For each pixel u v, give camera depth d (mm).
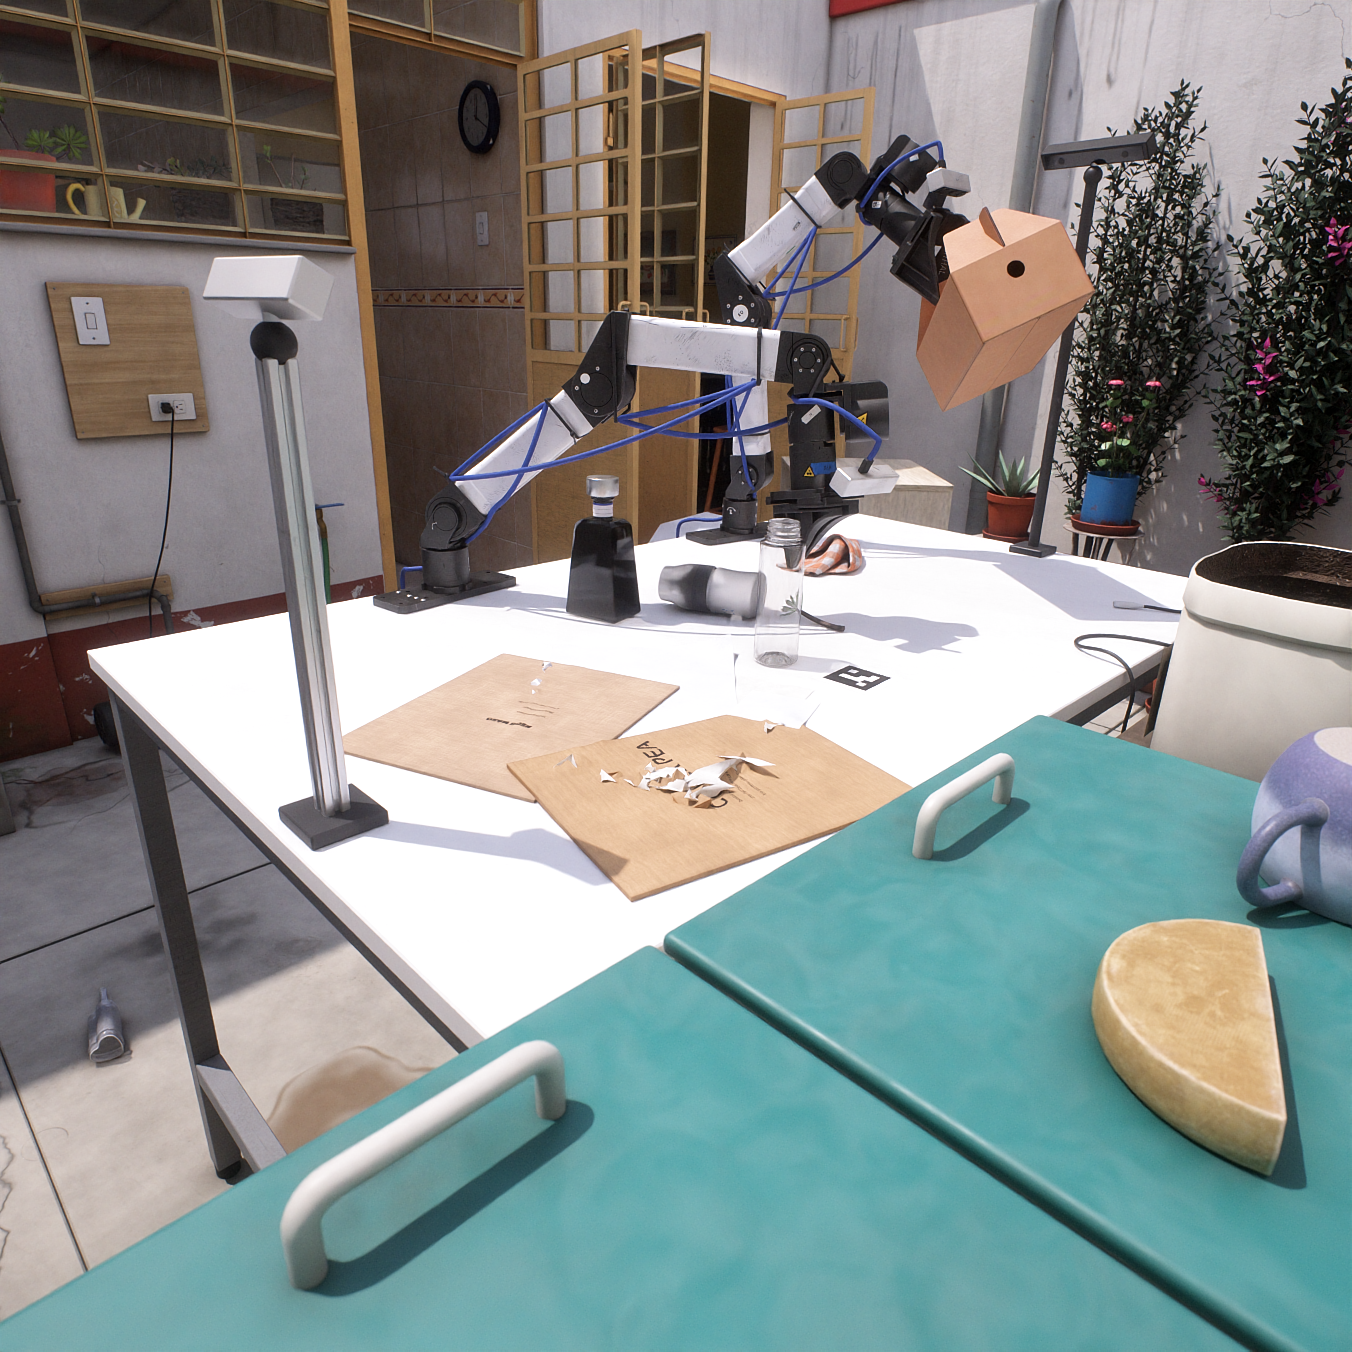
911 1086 384
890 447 4149
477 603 1230
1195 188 2916
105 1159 1316
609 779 755
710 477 4859
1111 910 505
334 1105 1418
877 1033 412
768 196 3975
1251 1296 302
